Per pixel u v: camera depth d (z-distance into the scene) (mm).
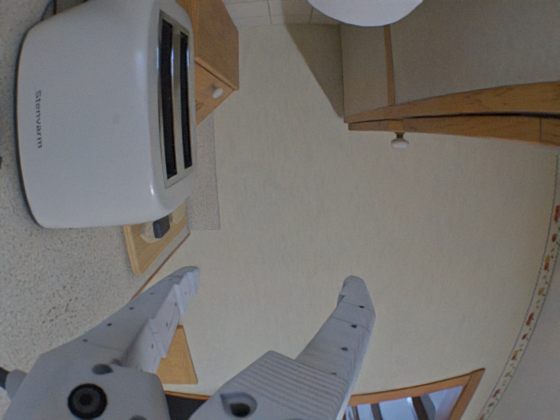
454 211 920
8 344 205
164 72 286
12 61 205
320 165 887
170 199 302
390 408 3561
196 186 883
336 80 820
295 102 839
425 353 1079
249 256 964
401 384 1127
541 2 94
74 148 240
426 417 2363
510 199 906
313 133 863
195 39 385
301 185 903
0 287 213
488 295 1010
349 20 187
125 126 238
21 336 232
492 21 153
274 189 907
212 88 587
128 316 78
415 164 882
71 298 350
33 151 238
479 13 166
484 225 932
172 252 779
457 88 232
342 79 797
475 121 220
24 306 249
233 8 626
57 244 331
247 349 1066
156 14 225
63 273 338
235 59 702
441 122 286
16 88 214
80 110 229
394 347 1065
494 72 171
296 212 925
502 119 181
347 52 693
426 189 902
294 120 853
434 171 886
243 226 938
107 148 242
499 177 886
